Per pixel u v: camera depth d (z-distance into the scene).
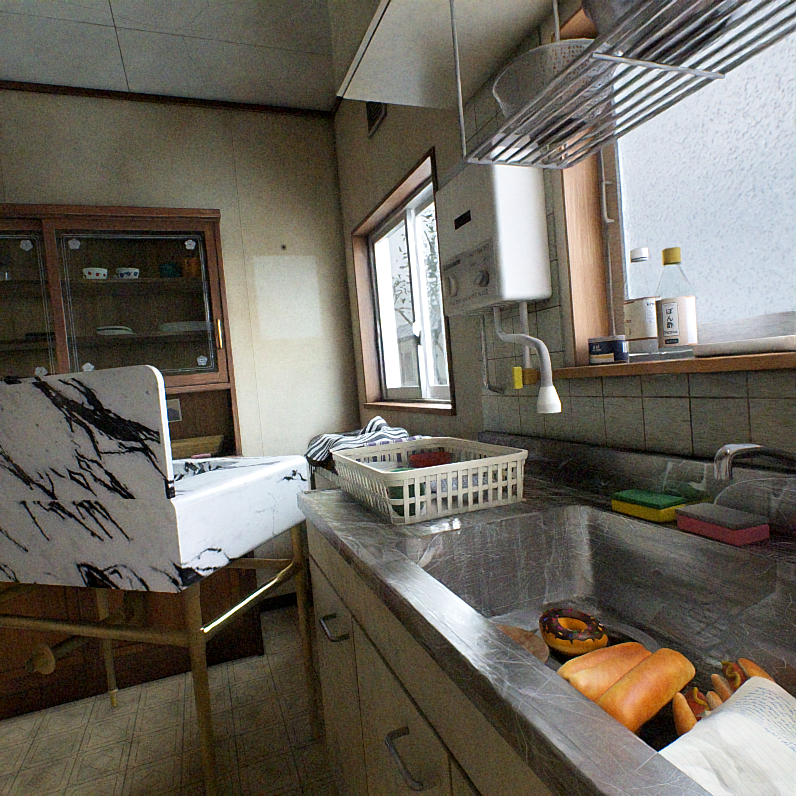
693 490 0.859
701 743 0.467
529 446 1.277
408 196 2.038
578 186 1.135
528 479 1.264
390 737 0.707
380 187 2.128
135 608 1.474
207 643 2.067
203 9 1.856
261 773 1.480
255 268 2.524
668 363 0.874
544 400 0.724
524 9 1.086
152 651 1.998
